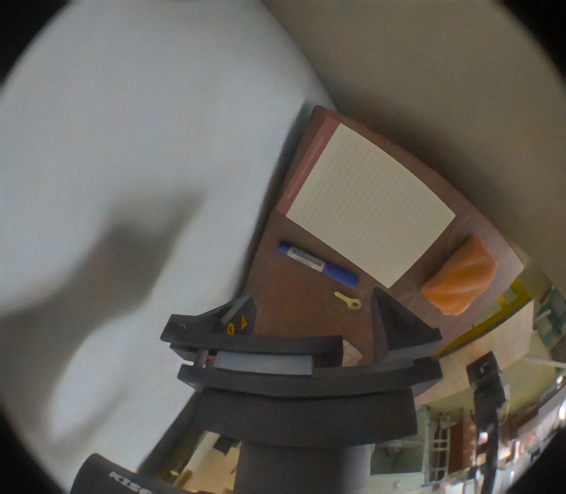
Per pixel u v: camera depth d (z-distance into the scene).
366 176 0.226
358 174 0.228
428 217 0.216
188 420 0.821
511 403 0.799
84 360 0.075
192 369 0.067
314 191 0.258
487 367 0.281
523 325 0.234
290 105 0.193
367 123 0.383
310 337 0.073
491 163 0.116
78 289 0.066
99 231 0.071
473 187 0.258
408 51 0.061
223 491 1.388
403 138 0.318
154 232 0.115
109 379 0.106
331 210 0.261
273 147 0.223
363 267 0.281
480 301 0.232
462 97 0.068
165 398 0.278
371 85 0.151
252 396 0.060
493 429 0.126
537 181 0.057
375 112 0.252
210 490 1.336
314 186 0.255
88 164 0.050
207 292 0.267
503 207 0.189
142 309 0.134
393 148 0.204
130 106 0.054
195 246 0.178
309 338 0.073
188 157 0.110
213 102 0.098
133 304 0.120
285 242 0.311
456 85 0.061
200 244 0.185
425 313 0.283
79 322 0.070
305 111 0.244
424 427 0.946
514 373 0.690
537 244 0.136
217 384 0.062
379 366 0.063
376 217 0.244
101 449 0.082
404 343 0.082
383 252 0.260
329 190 0.250
